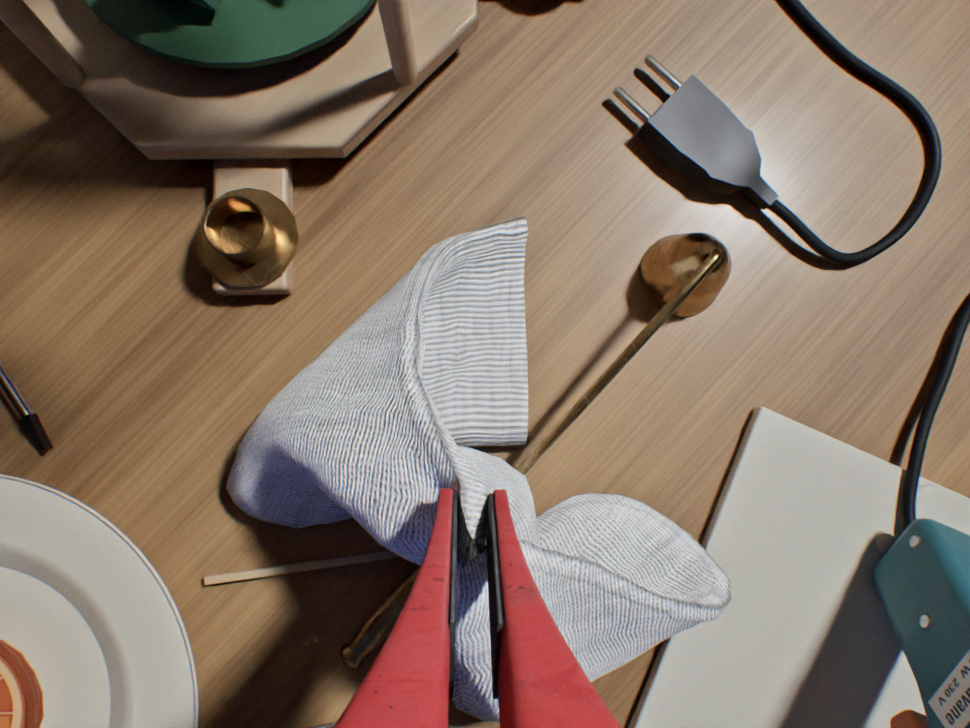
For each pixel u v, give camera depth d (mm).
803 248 285
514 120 283
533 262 279
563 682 119
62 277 268
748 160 273
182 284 270
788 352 281
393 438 198
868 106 292
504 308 268
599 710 114
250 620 261
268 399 269
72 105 274
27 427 256
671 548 263
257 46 239
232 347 269
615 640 229
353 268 275
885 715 264
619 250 281
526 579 146
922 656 225
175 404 266
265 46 239
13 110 272
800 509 269
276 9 240
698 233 257
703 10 292
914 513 266
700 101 274
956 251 289
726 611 264
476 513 176
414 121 281
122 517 262
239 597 262
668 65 289
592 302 279
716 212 285
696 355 279
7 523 247
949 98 295
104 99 251
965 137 294
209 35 238
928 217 290
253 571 259
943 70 296
